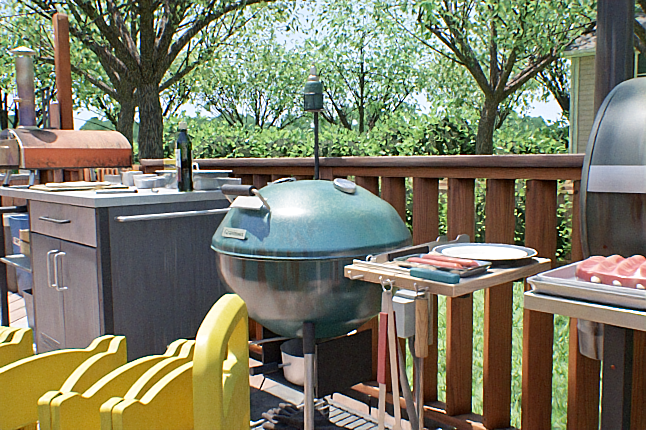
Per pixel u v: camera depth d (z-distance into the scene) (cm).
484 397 202.4
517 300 660.8
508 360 200.5
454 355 210.5
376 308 159.5
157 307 226.4
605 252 108.6
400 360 175.0
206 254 239.8
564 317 592.7
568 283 86.4
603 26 129.0
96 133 306.1
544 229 185.2
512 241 196.8
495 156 189.1
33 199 264.6
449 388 211.7
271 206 154.4
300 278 146.4
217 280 244.2
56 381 95.8
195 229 235.7
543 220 184.9
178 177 232.6
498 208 194.8
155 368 87.2
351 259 147.4
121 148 303.6
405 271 124.9
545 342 188.9
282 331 161.5
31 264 267.8
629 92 111.5
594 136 109.5
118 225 213.9
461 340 210.7
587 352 128.2
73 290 231.7
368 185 238.1
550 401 191.1
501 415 201.9
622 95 111.7
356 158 233.6
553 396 401.1
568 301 85.1
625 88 113.5
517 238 757.9
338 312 152.3
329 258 155.1
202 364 71.4
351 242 147.5
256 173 286.1
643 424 168.6
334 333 161.6
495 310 197.9
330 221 148.9
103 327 213.1
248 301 156.1
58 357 95.9
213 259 242.2
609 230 106.5
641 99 108.0
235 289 157.2
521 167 185.7
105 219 210.4
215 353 72.9
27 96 288.5
